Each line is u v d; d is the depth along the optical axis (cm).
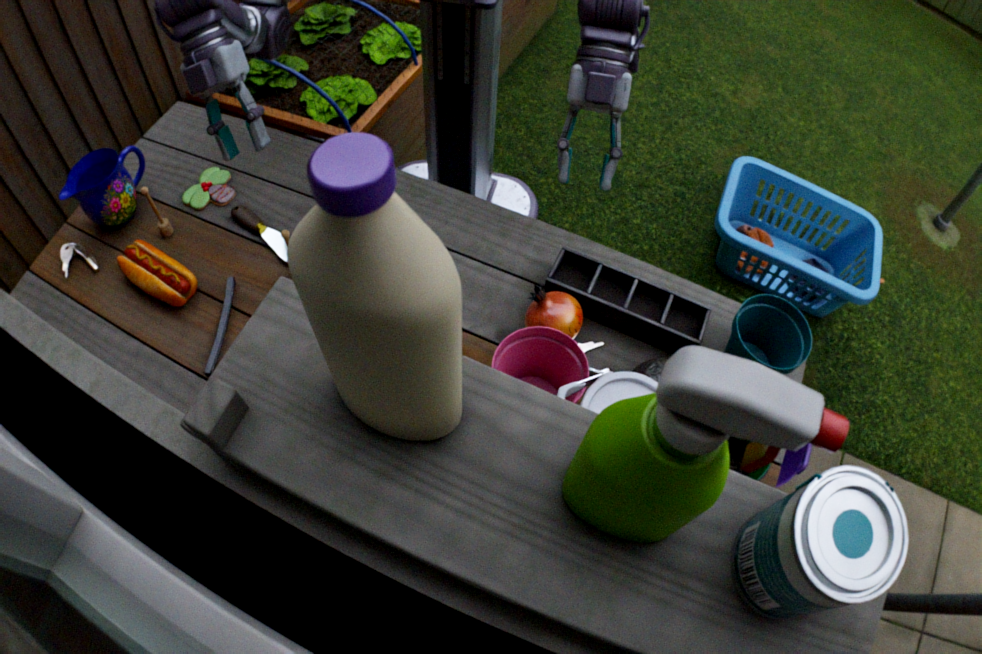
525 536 40.9
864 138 234.8
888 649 138.4
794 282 179.0
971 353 185.0
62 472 46.8
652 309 85.3
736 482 42.9
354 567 45.0
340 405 44.9
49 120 127.6
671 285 90.2
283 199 95.9
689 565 40.1
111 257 90.3
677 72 245.0
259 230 91.2
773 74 250.7
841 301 174.8
